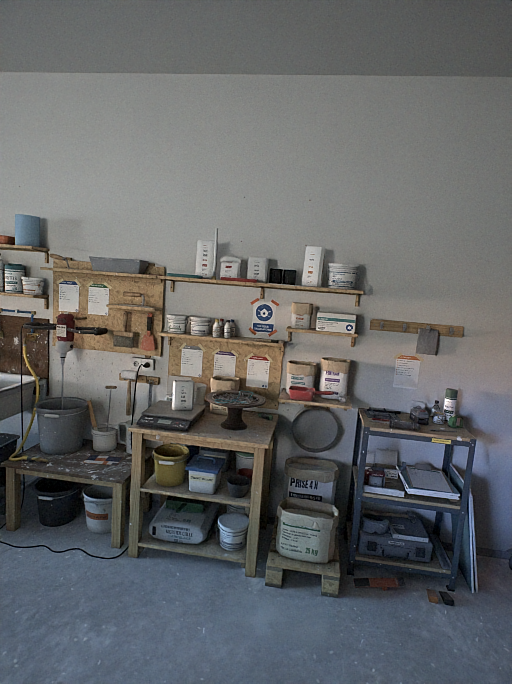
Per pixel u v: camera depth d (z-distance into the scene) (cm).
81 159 288.0
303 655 194.8
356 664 192.2
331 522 233.8
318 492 266.2
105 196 288.8
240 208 277.0
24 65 276.7
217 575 243.8
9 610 207.8
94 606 214.3
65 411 276.4
